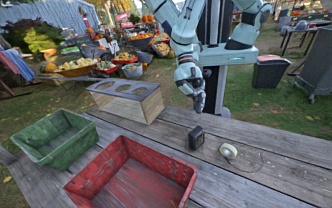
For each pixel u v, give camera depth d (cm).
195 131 49.7
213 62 87.5
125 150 51.3
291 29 317.2
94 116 83.8
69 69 278.9
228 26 97.7
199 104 51.5
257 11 70.9
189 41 47.2
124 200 41.0
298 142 49.1
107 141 63.5
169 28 57.5
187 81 51.0
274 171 42.1
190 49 47.9
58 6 1155.3
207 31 102.6
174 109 76.9
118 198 41.7
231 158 46.8
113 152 46.8
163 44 476.9
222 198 38.2
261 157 46.3
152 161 44.7
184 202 28.6
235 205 36.5
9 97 362.2
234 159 47.2
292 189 37.6
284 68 199.5
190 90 48.2
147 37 482.5
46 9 1094.9
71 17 1249.4
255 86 227.5
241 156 47.8
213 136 56.9
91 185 41.8
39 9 1062.6
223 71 118.1
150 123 69.3
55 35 893.7
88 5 1340.9
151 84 70.7
